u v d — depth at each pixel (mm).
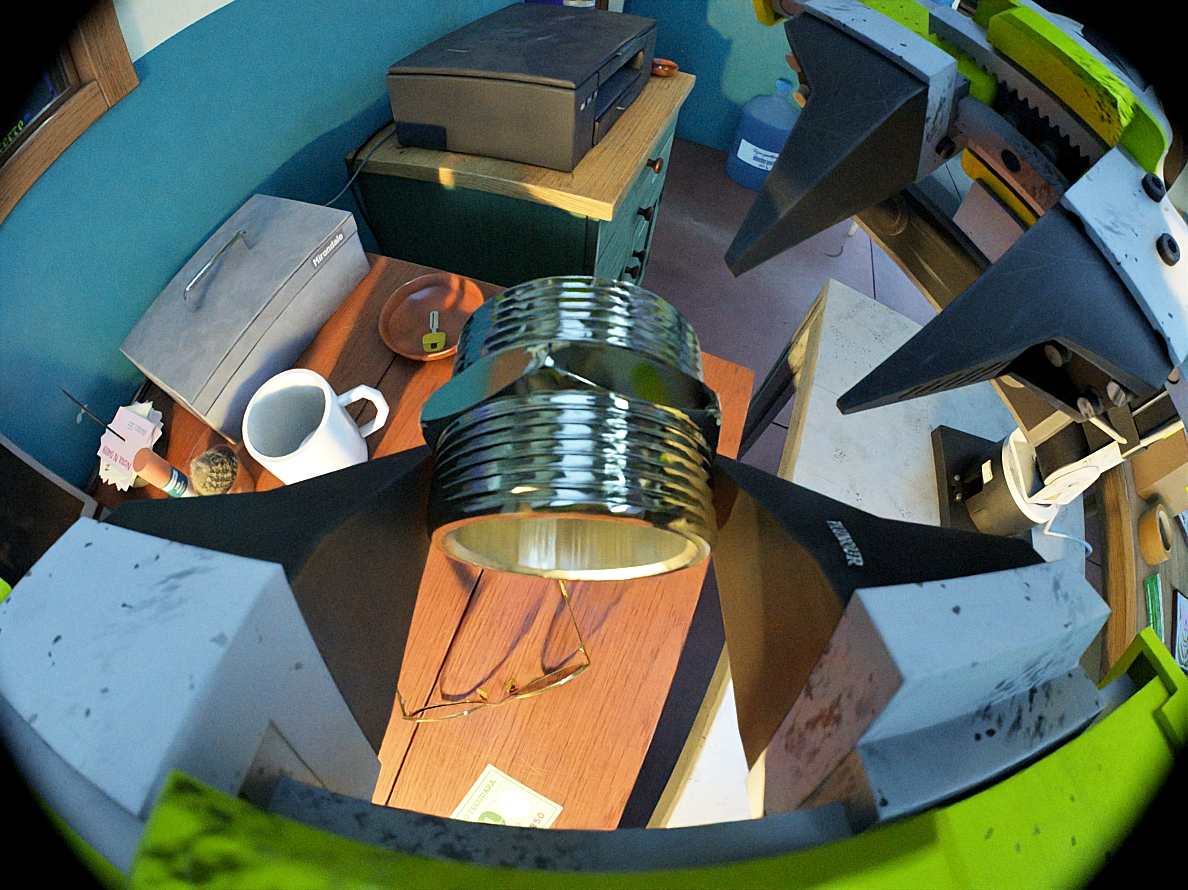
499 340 72
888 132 72
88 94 172
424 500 82
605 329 72
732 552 76
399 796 280
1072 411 69
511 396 65
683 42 1545
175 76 271
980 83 63
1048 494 278
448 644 339
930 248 128
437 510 67
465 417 69
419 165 612
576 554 98
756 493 70
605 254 756
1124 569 458
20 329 212
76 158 205
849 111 72
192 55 274
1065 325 52
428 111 562
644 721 324
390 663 63
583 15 636
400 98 548
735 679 67
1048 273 53
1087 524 1252
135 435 343
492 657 338
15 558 205
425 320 462
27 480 226
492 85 505
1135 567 415
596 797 295
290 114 475
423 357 423
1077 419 70
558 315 72
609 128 658
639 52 670
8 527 199
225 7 267
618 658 345
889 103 67
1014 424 444
